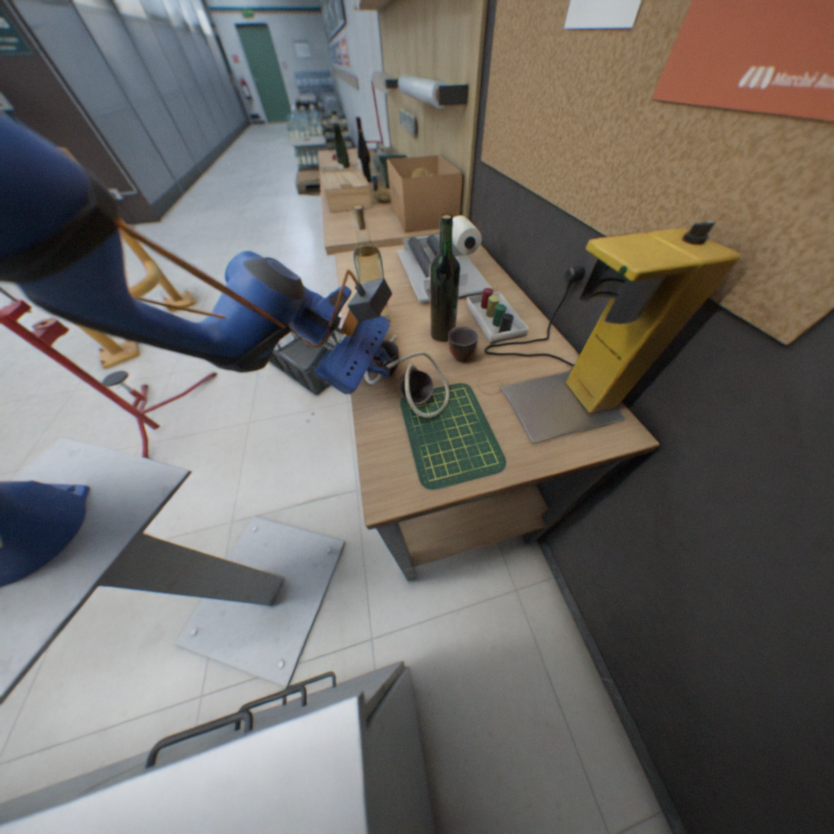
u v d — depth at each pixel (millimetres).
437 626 1090
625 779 855
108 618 1120
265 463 1541
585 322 717
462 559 1234
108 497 531
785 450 398
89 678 1011
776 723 482
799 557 408
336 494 1426
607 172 565
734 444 457
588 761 877
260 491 1441
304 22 8331
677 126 436
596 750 891
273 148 7015
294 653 1036
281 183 5021
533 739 907
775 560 436
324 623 1101
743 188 379
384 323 616
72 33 3153
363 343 567
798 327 356
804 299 347
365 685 623
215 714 951
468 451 565
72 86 3008
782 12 317
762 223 368
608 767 869
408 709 736
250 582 984
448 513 1070
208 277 307
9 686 372
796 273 349
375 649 1050
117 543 480
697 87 401
